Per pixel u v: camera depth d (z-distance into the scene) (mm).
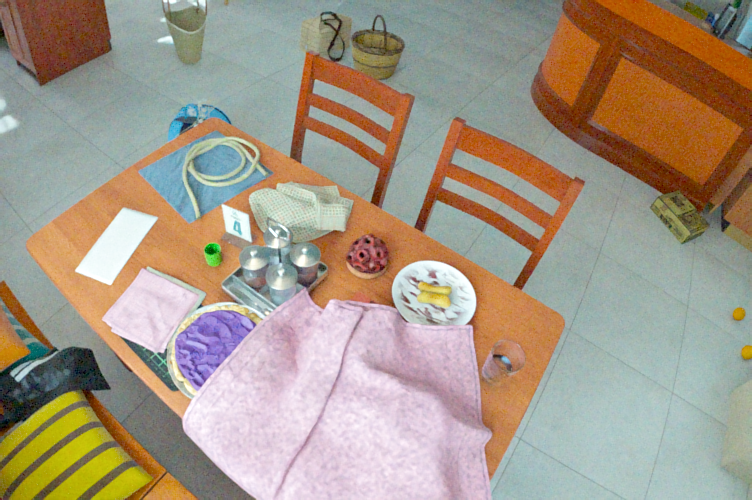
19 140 2189
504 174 2579
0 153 2098
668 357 1916
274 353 829
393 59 2925
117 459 875
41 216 1871
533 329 1003
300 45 3177
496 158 1250
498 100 3148
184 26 2946
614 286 2154
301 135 1570
